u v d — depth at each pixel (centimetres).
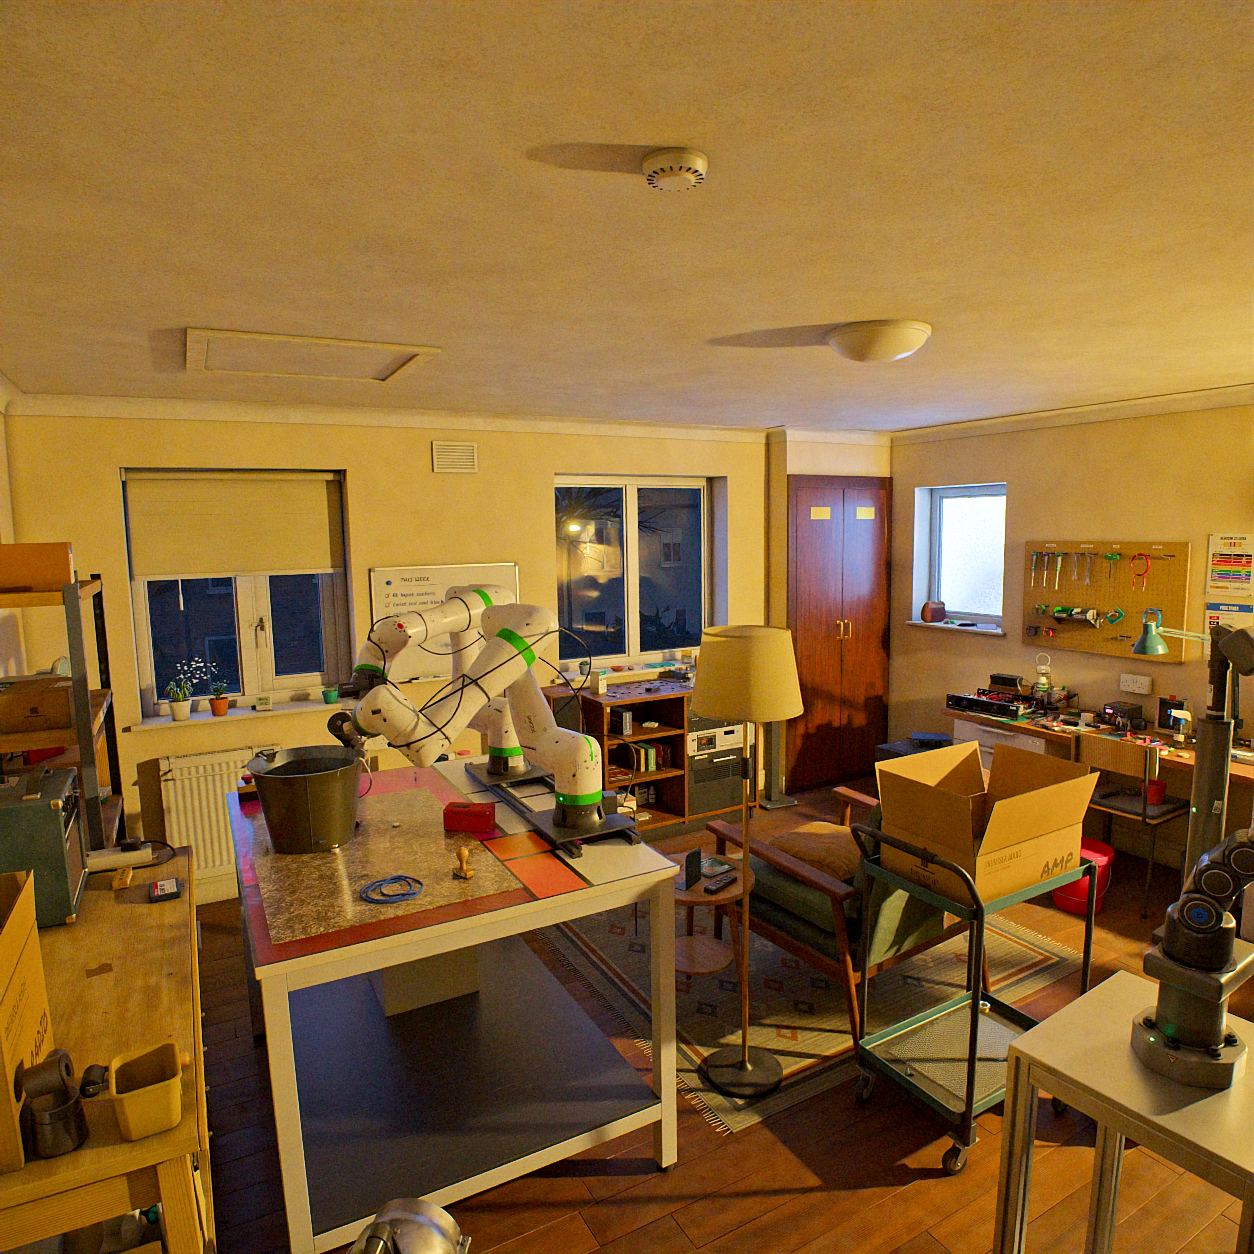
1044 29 98.9
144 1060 122.6
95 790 217.7
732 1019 291.5
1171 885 389.0
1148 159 135.3
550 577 464.1
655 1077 219.5
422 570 426.9
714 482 529.7
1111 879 398.3
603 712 434.8
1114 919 357.5
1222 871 121.9
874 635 564.3
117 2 89.7
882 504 556.3
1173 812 365.3
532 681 238.9
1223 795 131.5
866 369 325.6
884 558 562.0
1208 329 256.8
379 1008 261.6
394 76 108.6
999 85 112.5
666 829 467.7
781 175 143.2
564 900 195.8
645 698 445.5
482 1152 198.7
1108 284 208.9
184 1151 115.0
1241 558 372.8
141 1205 115.5
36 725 215.3
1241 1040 127.0
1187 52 102.9
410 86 111.3
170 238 165.5
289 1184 170.7
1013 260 190.2
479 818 235.9
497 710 279.8
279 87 110.1
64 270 182.0
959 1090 226.4
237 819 249.4
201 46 99.5
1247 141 127.5
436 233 168.7
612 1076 227.2
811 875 276.9
